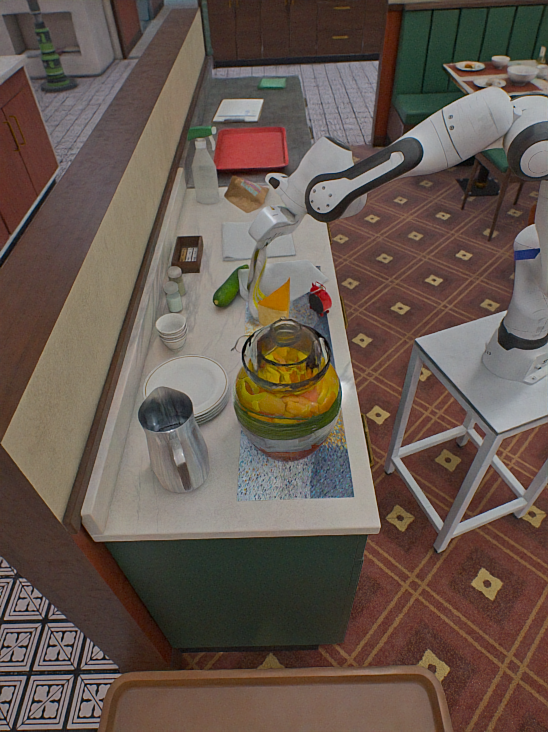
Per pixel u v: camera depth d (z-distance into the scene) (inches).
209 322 50.20
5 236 122.45
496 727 54.74
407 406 65.18
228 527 34.43
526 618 62.45
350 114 191.10
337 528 34.15
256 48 235.75
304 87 216.72
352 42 234.44
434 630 61.88
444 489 75.69
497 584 65.50
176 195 64.05
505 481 71.44
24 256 36.35
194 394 41.56
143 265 50.31
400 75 147.92
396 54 148.66
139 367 44.42
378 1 223.00
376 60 242.09
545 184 38.94
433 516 67.05
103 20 244.16
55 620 64.41
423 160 37.52
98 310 38.14
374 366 94.78
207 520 34.86
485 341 56.82
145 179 53.54
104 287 39.65
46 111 207.11
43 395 28.83
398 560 68.25
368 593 65.31
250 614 49.57
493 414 49.33
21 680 59.72
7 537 31.85
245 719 30.98
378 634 61.79
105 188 43.81
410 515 72.89
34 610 65.40
